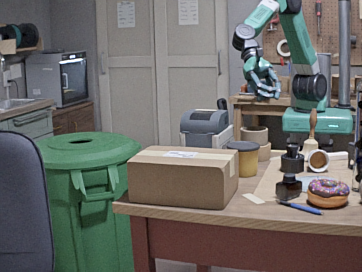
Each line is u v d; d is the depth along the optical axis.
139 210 1.116
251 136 1.444
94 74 3.672
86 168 2.056
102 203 2.151
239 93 2.607
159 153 1.182
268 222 1.014
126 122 3.738
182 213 1.079
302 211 1.045
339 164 1.391
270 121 3.289
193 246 1.138
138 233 1.168
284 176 1.123
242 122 2.767
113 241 2.227
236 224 1.040
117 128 3.778
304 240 1.039
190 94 3.470
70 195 2.085
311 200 1.068
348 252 1.010
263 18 1.563
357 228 0.949
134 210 1.121
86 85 3.647
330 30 2.986
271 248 1.071
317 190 1.057
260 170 1.368
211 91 3.412
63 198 2.092
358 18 2.903
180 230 1.139
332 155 1.438
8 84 3.253
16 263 1.198
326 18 2.976
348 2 1.875
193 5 3.312
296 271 1.062
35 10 3.507
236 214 1.047
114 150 2.162
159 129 3.608
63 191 2.083
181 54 3.425
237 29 1.519
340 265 1.023
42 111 2.828
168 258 1.170
